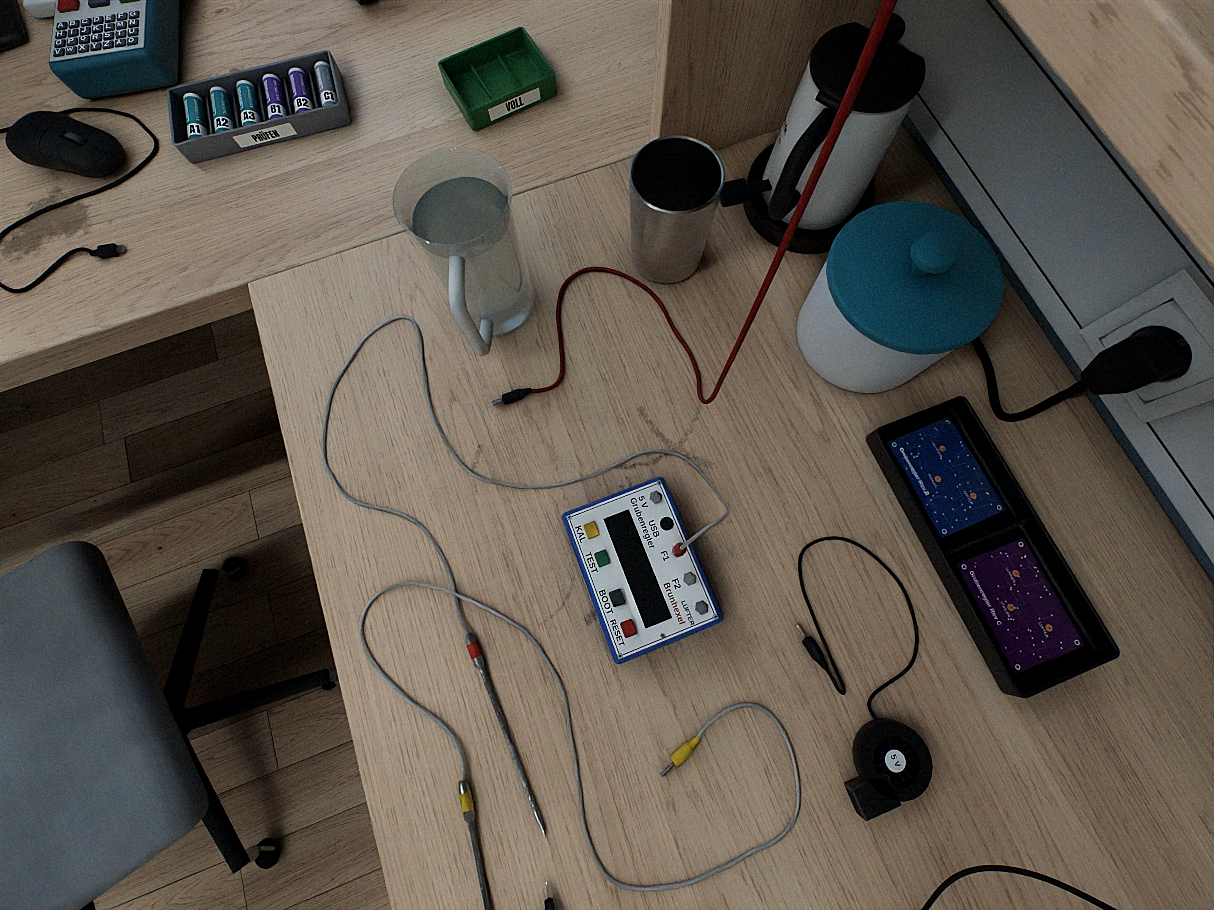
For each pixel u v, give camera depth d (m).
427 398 0.497
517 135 0.580
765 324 0.515
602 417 0.492
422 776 0.415
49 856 0.657
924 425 0.482
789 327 0.514
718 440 0.485
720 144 0.565
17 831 0.664
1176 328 0.349
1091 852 0.396
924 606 0.444
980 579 0.439
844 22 0.481
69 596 0.741
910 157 0.565
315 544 0.465
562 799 0.410
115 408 1.321
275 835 1.070
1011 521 0.458
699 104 0.506
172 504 1.254
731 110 0.527
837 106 0.400
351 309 0.526
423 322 0.521
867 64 0.163
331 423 0.494
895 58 0.403
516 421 0.492
